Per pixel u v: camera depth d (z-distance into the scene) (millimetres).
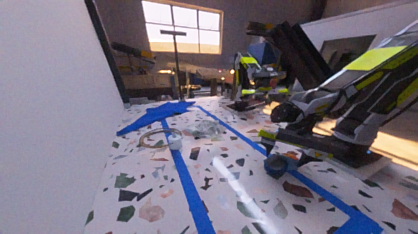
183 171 381
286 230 246
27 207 163
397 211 279
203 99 1173
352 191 323
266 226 252
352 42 4892
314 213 274
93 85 478
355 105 382
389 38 295
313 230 246
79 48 442
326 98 292
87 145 334
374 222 259
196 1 4729
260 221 260
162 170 384
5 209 142
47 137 220
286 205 290
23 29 230
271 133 387
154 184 339
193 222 258
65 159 247
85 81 421
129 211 276
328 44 4083
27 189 169
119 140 534
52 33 313
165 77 2620
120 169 387
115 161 419
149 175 366
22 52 216
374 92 348
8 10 211
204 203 293
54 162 221
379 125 361
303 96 353
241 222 258
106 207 284
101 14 3922
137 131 607
